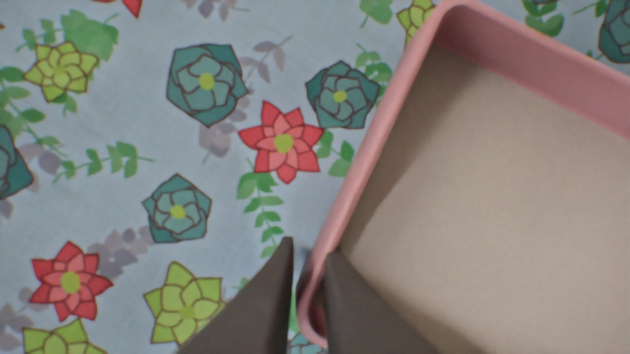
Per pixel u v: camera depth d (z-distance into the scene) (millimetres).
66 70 133
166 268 134
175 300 134
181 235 135
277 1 139
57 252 131
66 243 131
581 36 147
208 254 135
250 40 138
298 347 137
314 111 139
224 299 135
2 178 131
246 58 138
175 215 135
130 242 133
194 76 136
